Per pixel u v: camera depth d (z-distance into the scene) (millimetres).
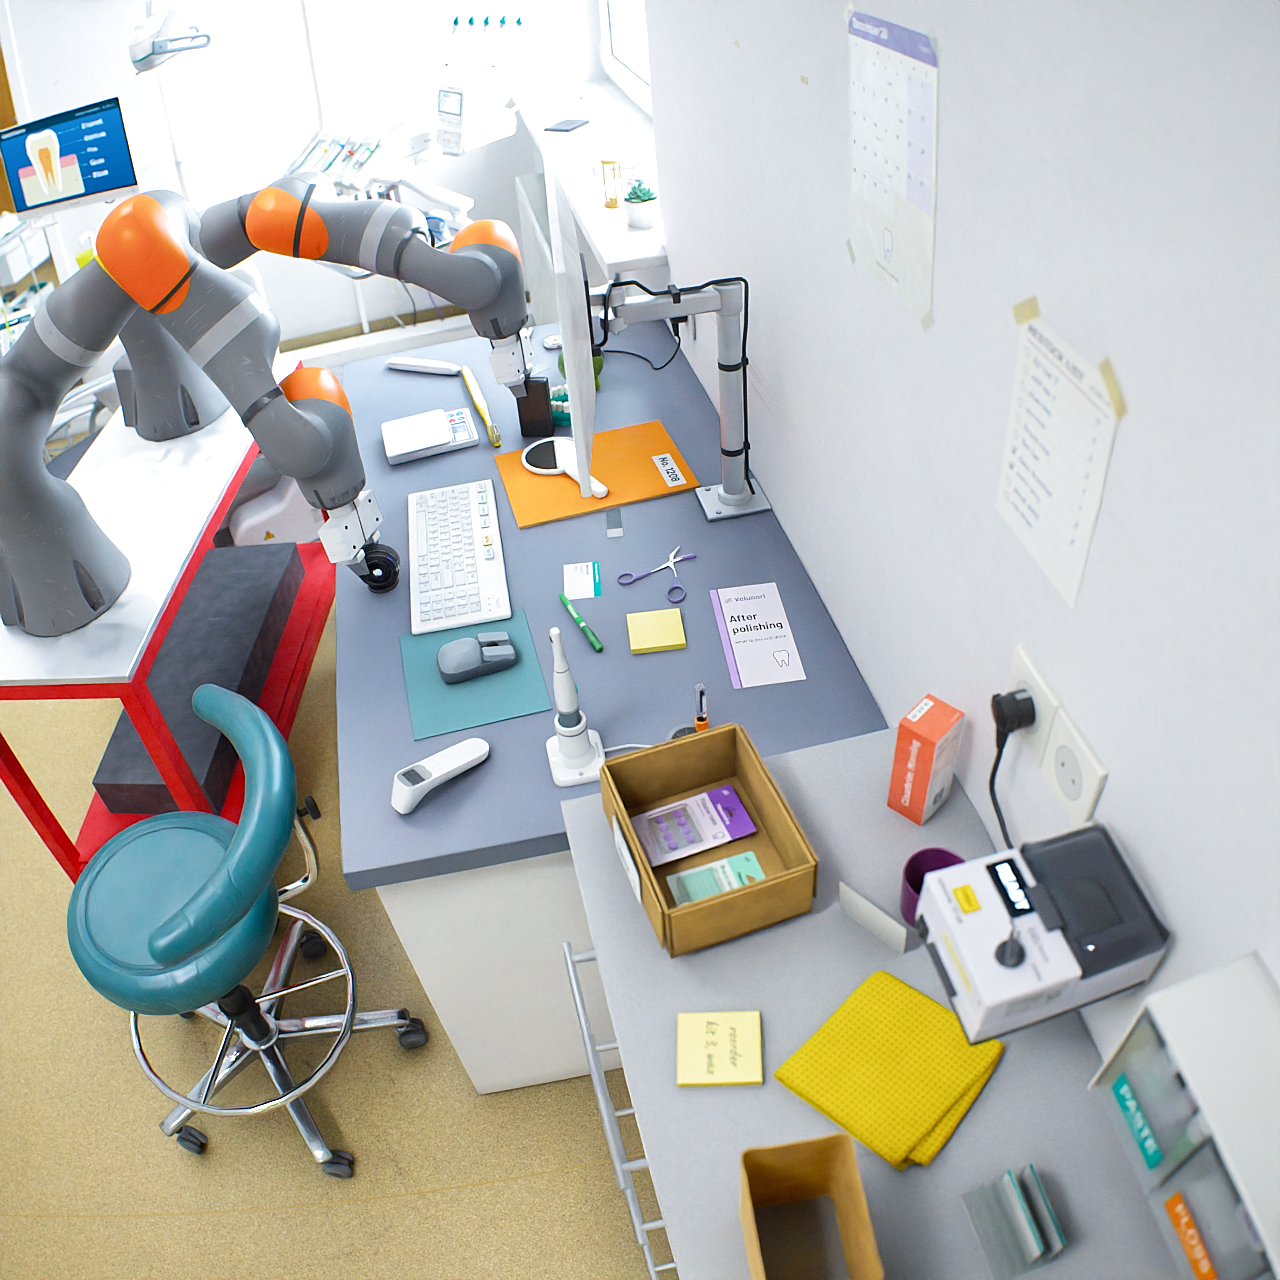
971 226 866
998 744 975
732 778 1197
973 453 981
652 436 1939
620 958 1035
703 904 980
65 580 1597
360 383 2201
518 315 1807
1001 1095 888
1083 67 625
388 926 2068
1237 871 662
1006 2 687
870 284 1131
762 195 1429
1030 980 731
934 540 1123
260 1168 1659
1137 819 799
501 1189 1642
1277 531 567
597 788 1345
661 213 2113
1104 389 727
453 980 1505
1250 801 639
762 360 1630
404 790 1300
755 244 1521
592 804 1186
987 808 1112
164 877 1476
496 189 3725
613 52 3356
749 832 1127
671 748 1132
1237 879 663
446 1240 1567
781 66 1212
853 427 1297
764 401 1672
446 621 1582
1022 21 677
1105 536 777
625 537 1727
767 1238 806
